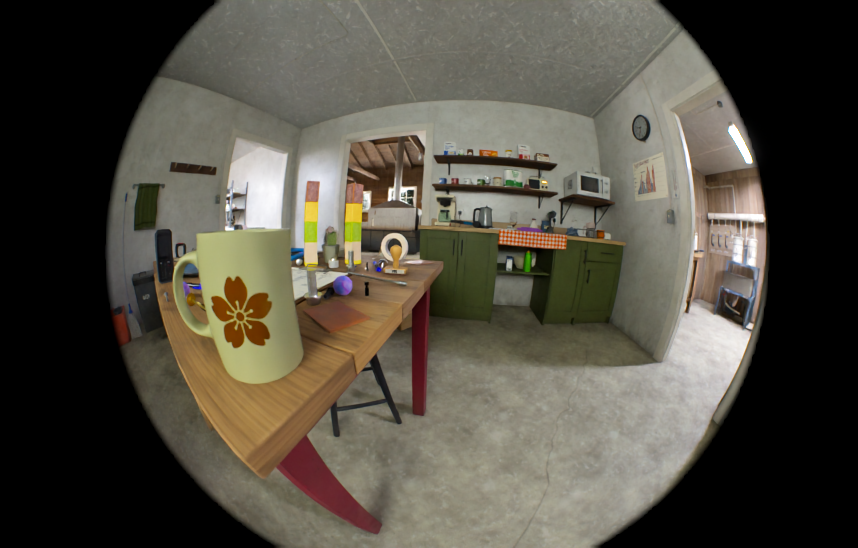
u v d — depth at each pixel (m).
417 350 0.761
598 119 1.793
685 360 0.614
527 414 0.777
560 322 1.831
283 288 0.136
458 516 0.270
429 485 0.418
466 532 0.192
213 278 0.084
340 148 2.588
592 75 1.142
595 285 1.668
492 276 1.846
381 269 0.584
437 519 0.259
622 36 0.445
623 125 1.322
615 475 0.219
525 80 1.614
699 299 1.575
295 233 2.900
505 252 2.361
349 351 0.186
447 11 0.823
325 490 0.115
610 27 0.437
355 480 0.389
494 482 0.416
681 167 0.658
